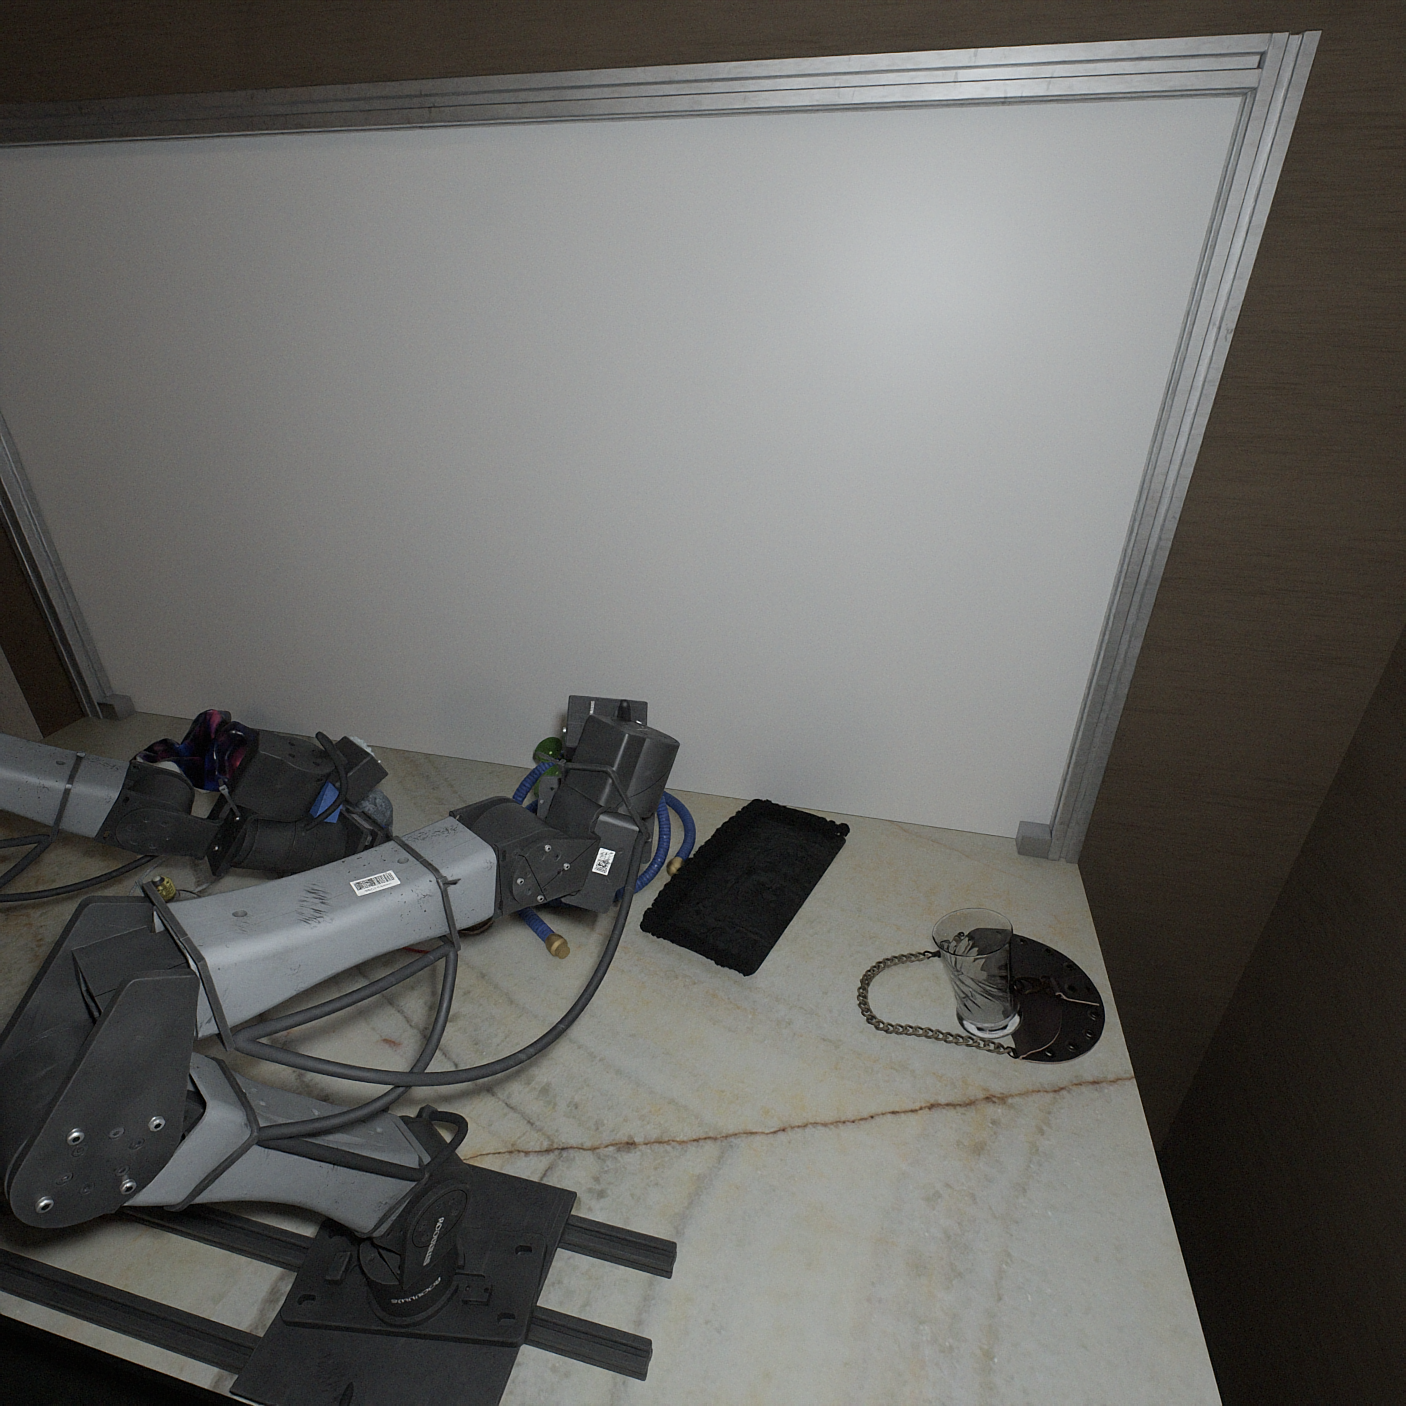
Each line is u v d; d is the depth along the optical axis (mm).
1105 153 765
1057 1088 793
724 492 1012
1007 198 800
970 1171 719
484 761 1325
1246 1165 1212
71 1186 348
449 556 1155
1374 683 1040
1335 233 840
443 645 1233
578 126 861
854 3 851
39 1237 666
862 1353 596
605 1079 801
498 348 996
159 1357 592
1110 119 752
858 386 916
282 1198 446
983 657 1032
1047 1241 666
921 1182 710
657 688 1175
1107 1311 621
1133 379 847
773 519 1013
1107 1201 695
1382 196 818
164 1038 357
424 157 913
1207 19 789
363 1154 488
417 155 913
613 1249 642
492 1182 683
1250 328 897
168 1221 660
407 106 864
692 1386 578
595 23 916
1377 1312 897
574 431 1022
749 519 1021
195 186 992
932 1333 608
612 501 1055
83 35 1063
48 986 378
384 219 956
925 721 1095
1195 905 1261
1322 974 1081
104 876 720
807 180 834
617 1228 656
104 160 1004
